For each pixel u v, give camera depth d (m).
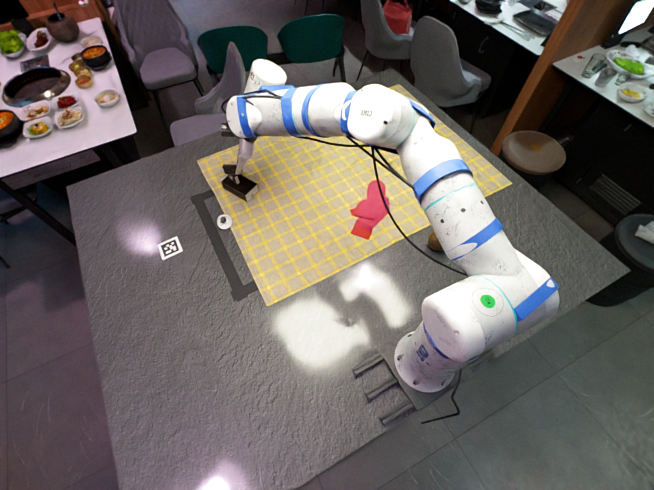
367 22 2.489
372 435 0.825
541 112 2.277
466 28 2.503
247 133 0.820
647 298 1.905
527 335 0.940
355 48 3.368
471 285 0.551
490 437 1.577
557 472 1.498
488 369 1.735
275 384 0.895
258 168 1.312
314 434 0.831
